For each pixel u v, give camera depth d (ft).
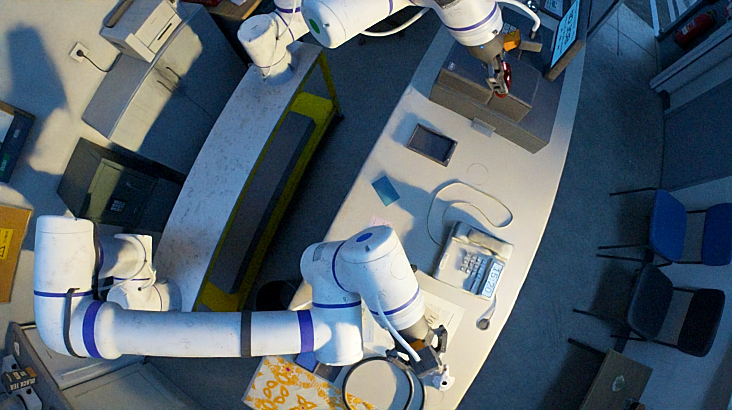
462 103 2.696
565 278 5.299
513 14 3.129
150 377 4.941
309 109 5.569
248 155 3.630
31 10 1.953
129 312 1.251
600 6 4.995
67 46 2.809
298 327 1.543
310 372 2.573
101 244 1.518
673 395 2.733
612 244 5.306
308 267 1.764
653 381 3.325
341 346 1.580
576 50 1.719
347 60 6.534
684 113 4.838
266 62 3.335
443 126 2.908
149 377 4.918
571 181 5.648
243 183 3.567
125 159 4.841
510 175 2.770
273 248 5.870
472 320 2.557
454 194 2.779
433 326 2.576
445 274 2.555
